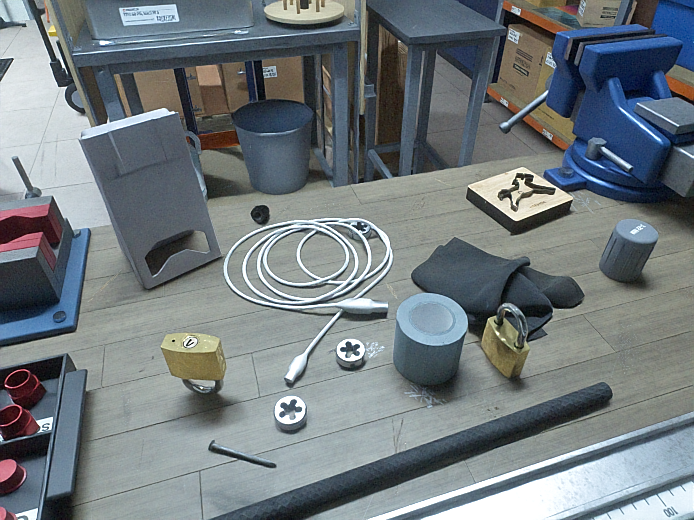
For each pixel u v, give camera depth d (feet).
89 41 4.483
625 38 1.960
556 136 8.002
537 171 2.125
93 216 6.863
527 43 8.525
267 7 5.031
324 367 1.334
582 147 2.073
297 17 4.755
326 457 1.141
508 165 2.163
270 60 8.165
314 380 1.302
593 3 7.056
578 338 1.415
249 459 1.128
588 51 1.890
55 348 1.380
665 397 1.267
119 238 1.598
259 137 5.528
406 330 1.217
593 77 1.909
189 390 1.277
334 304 1.462
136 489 1.083
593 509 1.026
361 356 1.324
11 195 7.257
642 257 1.520
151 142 1.403
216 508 1.053
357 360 1.314
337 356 1.327
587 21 7.215
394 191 2.001
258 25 4.885
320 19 4.736
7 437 1.122
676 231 1.801
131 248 1.469
